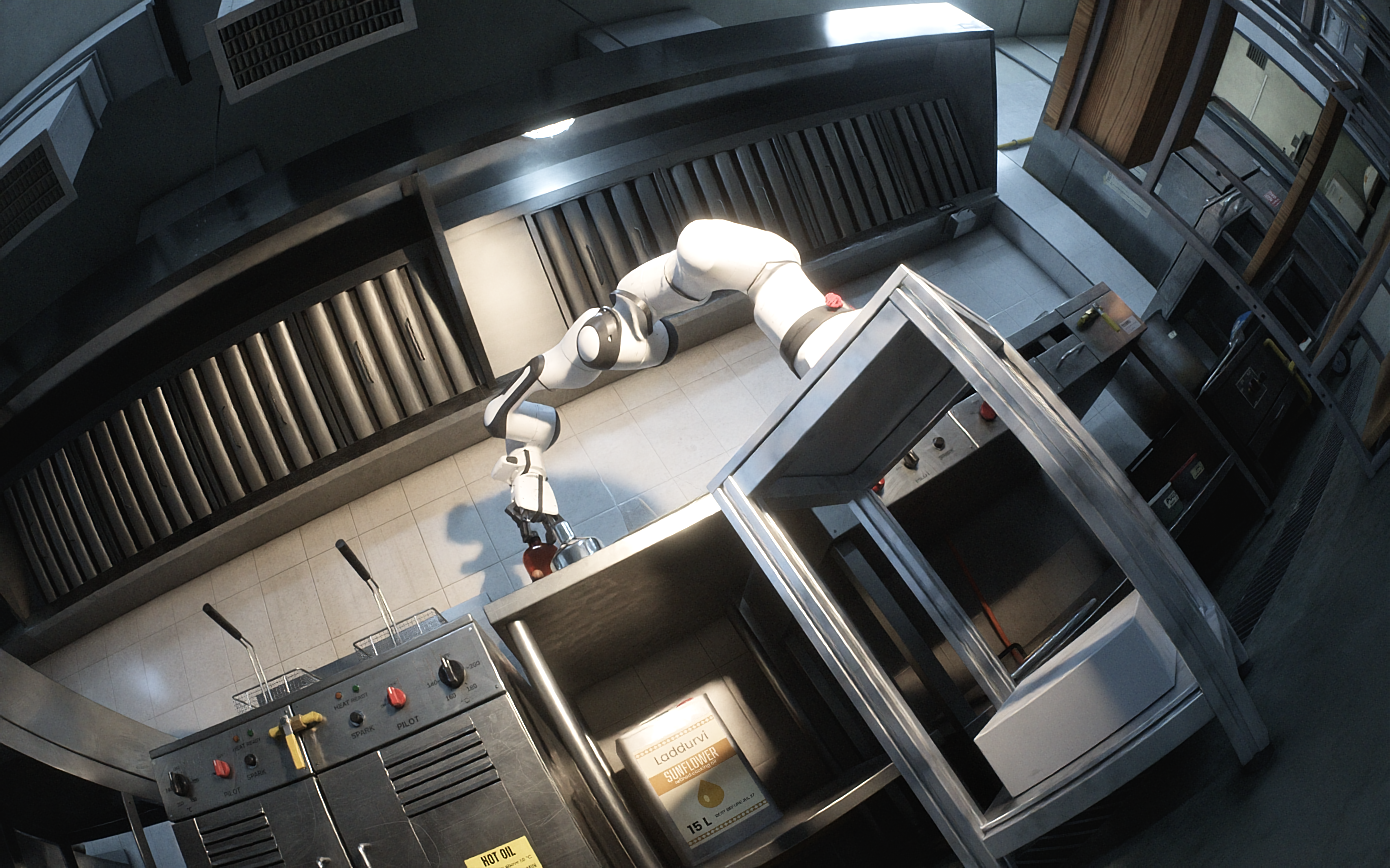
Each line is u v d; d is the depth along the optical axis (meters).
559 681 1.618
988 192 2.773
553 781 1.017
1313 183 0.748
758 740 1.734
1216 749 0.559
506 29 2.808
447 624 1.148
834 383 0.807
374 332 2.026
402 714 1.051
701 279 1.083
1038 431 0.644
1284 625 0.664
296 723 0.998
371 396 2.040
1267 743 0.410
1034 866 0.724
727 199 2.420
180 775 0.918
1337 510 0.760
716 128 2.382
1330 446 1.116
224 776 0.935
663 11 3.129
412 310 2.061
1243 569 1.162
